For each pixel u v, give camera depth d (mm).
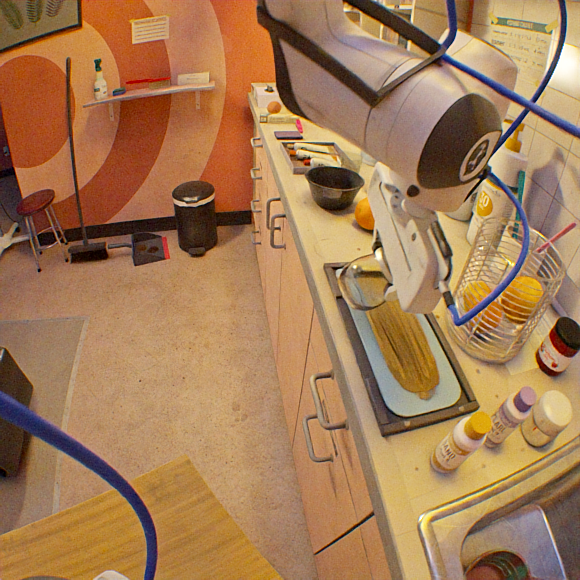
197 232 2032
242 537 348
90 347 1539
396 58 198
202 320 1726
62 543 294
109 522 336
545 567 323
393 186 393
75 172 1737
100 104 1488
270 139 1117
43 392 1307
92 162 1877
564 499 368
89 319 1672
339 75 200
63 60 1392
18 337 1521
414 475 346
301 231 700
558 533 354
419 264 336
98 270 1970
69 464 1081
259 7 183
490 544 383
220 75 1701
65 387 1349
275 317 1317
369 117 216
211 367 1522
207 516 366
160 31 1444
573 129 113
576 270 505
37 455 1071
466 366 465
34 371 1382
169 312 1752
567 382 431
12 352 1441
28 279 1875
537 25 433
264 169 1340
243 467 1185
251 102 1564
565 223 523
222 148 2010
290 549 947
